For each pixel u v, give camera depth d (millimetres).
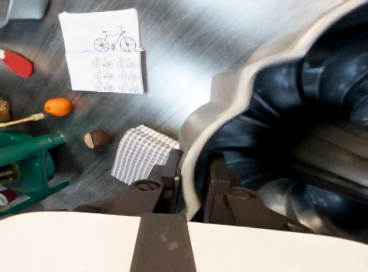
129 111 572
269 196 252
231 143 211
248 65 97
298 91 204
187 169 108
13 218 62
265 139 207
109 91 549
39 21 564
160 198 92
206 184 122
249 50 423
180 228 61
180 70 484
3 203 896
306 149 180
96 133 591
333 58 198
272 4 384
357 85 223
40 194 684
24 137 643
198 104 499
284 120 200
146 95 537
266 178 233
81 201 790
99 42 520
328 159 166
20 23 588
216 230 62
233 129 210
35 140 636
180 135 159
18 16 498
